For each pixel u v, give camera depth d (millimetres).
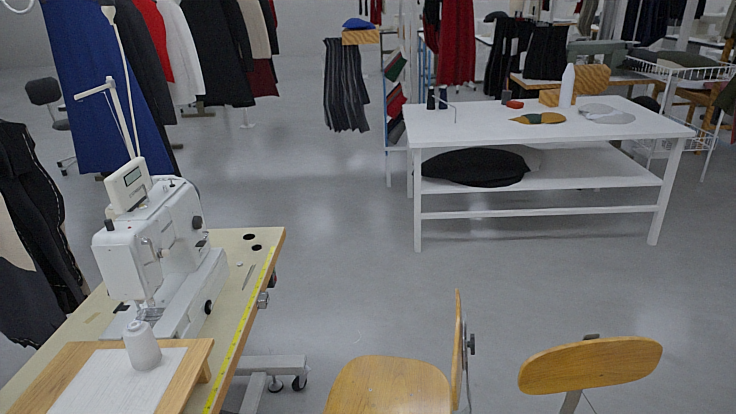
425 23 6268
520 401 1904
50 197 1699
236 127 5989
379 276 2770
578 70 3799
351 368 1477
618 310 2388
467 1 4168
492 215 2867
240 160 4805
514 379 2010
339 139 5303
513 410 1866
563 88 3106
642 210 2833
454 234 3186
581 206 3479
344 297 2599
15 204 1742
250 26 4479
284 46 12282
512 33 4474
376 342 2260
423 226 3313
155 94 2398
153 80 2363
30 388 951
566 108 3141
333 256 3001
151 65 2320
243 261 1554
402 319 2405
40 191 1688
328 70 3887
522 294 2547
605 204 3490
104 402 908
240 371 1944
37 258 1857
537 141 2604
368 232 3271
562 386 1109
